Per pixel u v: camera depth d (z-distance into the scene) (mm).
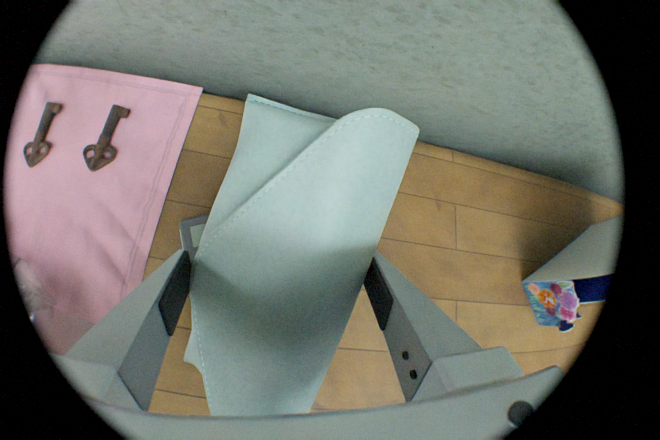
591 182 300
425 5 145
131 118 204
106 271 169
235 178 120
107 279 167
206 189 200
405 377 87
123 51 207
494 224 241
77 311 157
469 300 213
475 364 67
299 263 96
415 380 80
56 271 161
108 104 204
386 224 220
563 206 268
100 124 198
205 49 200
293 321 100
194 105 218
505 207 249
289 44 188
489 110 220
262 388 106
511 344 208
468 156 259
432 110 234
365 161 91
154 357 85
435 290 210
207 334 115
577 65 155
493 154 284
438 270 216
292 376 107
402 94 221
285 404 111
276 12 164
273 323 101
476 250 229
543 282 206
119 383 60
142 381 74
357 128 88
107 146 188
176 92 219
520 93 195
